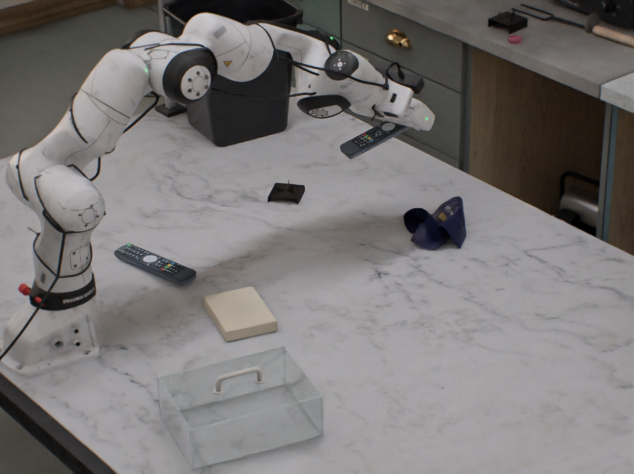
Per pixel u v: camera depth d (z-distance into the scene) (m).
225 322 3.267
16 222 3.705
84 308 3.189
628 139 3.952
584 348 3.204
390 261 3.517
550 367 3.148
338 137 4.062
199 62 3.082
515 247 3.560
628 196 4.041
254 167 3.925
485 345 3.220
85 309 3.190
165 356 3.208
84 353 3.210
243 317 3.282
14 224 3.697
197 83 3.082
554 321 3.293
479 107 4.333
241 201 3.773
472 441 2.944
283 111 4.060
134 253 3.528
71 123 3.064
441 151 4.439
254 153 3.992
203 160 3.964
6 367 3.179
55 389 3.116
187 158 3.975
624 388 3.082
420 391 3.085
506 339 3.238
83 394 3.100
